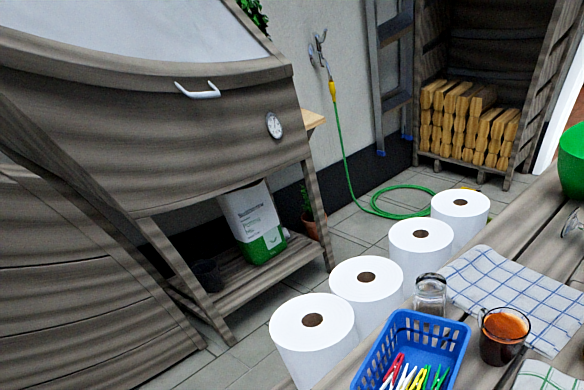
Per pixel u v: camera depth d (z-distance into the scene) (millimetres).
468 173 2866
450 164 2977
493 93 2514
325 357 714
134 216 1141
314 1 1918
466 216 1023
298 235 1982
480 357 621
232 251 1850
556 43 2406
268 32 1781
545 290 730
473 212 1039
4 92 994
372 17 2088
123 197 1114
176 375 1534
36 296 1185
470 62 2666
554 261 807
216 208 1807
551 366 587
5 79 992
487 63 2613
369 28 2120
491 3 2504
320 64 1929
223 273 1723
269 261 1787
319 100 2042
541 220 928
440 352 620
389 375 576
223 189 1287
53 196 1127
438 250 916
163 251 1223
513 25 2478
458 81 2644
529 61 2492
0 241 1120
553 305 699
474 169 2912
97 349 1320
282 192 2057
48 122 1023
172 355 1524
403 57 2405
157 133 1124
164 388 1489
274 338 710
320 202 1678
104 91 1057
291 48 1865
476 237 881
